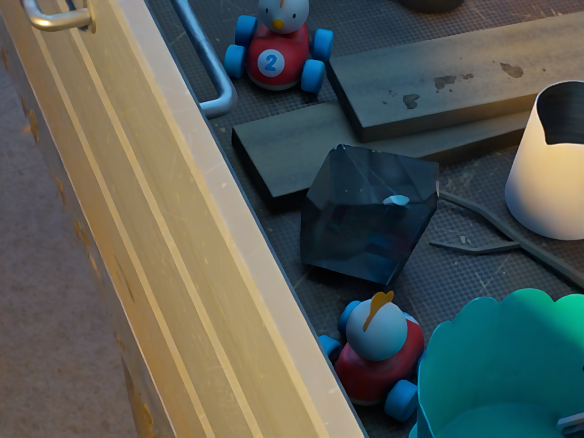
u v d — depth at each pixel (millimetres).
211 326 1051
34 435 1898
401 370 1258
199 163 987
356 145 1434
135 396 1766
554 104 1399
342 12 1592
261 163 1413
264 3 1480
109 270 1341
